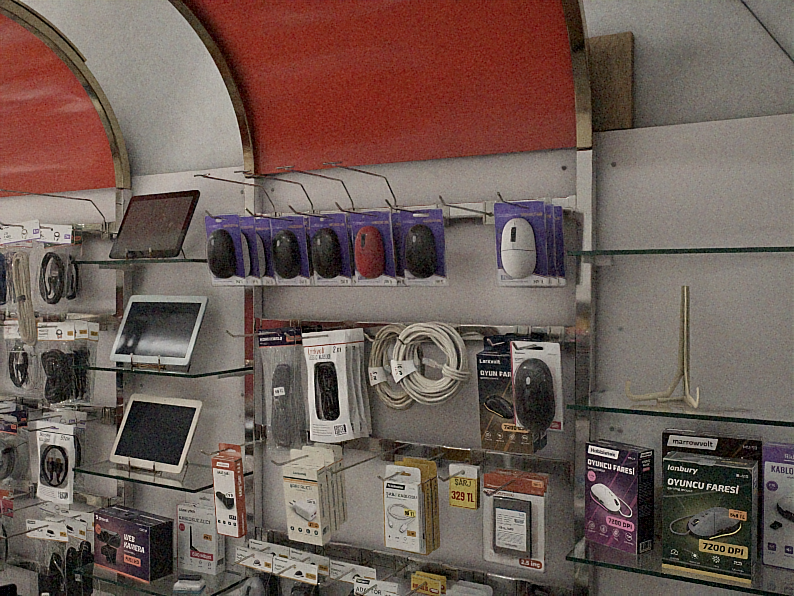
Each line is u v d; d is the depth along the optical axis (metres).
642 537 1.223
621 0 1.362
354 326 1.594
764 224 1.237
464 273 1.496
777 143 1.226
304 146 1.651
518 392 1.272
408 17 1.408
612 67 1.347
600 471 1.270
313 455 1.518
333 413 1.519
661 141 1.313
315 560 1.604
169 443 1.752
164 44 1.908
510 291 1.450
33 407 2.111
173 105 1.895
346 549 1.613
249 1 1.487
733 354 1.262
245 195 1.723
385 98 1.528
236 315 1.780
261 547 1.685
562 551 1.407
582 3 1.277
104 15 2.012
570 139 1.371
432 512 1.424
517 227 1.262
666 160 1.309
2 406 2.130
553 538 1.415
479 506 1.402
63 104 1.930
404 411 1.565
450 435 1.515
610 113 1.350
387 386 1.496
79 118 1.936
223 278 1.545
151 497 1.923
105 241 1.992
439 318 1.524
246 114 1.687
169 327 1.768
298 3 1.459
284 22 1.509
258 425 1.720
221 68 1.639
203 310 1.746
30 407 2.117
